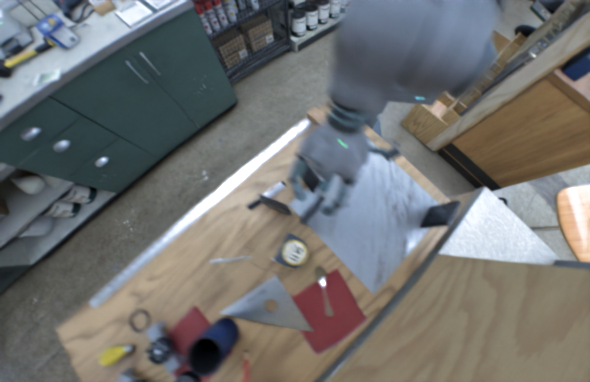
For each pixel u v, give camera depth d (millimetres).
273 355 409
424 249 478
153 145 1299
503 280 268
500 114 972
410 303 406
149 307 435
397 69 148
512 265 274
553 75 693
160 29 836
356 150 242
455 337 260
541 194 1449
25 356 1083
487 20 121
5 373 1042
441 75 141
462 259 383
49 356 1091
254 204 496
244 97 1723
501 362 189
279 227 496
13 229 970
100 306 432
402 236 486
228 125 1633
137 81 933
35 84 658
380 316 450
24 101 645
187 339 415
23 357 1080
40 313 1173
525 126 908
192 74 1131
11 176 1076
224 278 459
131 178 1352
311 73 1809
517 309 220
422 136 1542
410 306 397
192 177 1492
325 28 1891
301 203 513
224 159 1537
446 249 477
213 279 458
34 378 1045
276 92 1737
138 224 1380
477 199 517
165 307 436
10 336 1116
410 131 1610
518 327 203
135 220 1389
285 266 468
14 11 721
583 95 653
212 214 505
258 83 1773
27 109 668
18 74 690
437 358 255
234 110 1680
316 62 1856
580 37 563
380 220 499
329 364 403
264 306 441
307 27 1799
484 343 221
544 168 953
